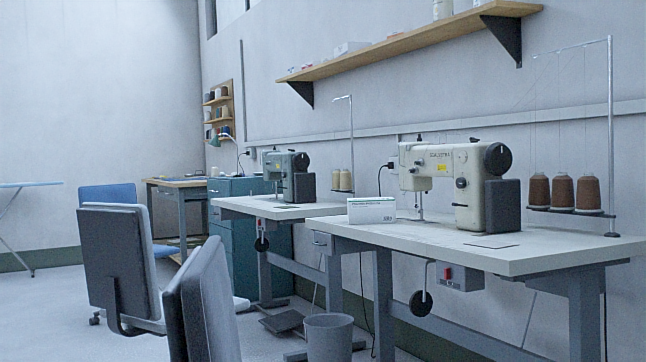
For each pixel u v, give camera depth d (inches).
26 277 213.04
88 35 234.15
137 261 80.55
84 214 87.75
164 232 249.70
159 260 237.72
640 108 68.67
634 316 72.01
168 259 239.34
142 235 80.72
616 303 74.17
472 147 72.76
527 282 72.56
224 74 223.14
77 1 232.02
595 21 74.60
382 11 119.70
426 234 73.31
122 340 133.82
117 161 240.42
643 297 70.78
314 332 103.52
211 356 30.93
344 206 115.97
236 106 211.88
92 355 124.32
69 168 232.55
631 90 70.64
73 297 178.46
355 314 137.84
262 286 155.33
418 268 113.23
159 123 247.37
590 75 75.69
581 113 76.09
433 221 86.27
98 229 85.84
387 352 100.91
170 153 249.78
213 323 31.59
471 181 73.26
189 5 251.43
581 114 76.10
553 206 71.99
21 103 224.47
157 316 81.96
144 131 244.77
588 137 76.48
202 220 250.75
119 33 239.26
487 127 93.54
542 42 82.50
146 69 244.37
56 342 134.37
